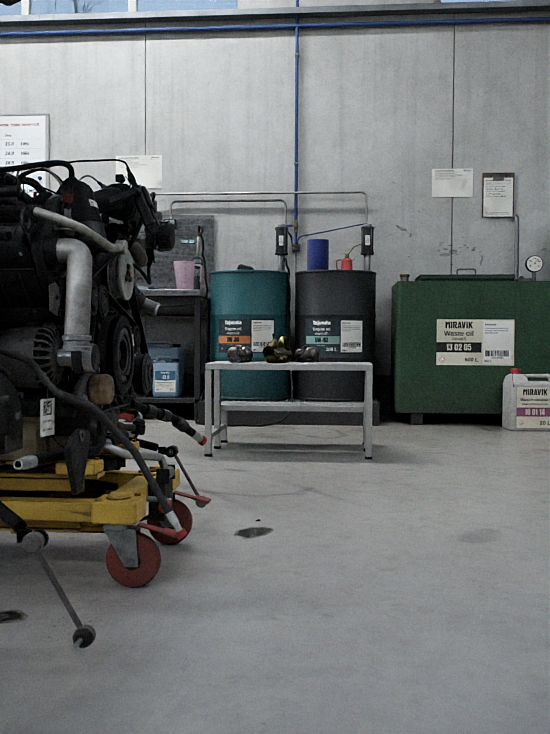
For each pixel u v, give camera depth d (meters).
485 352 5.450
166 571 2.040
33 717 1.255
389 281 6.202
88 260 1.697
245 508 2.798
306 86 6.207
